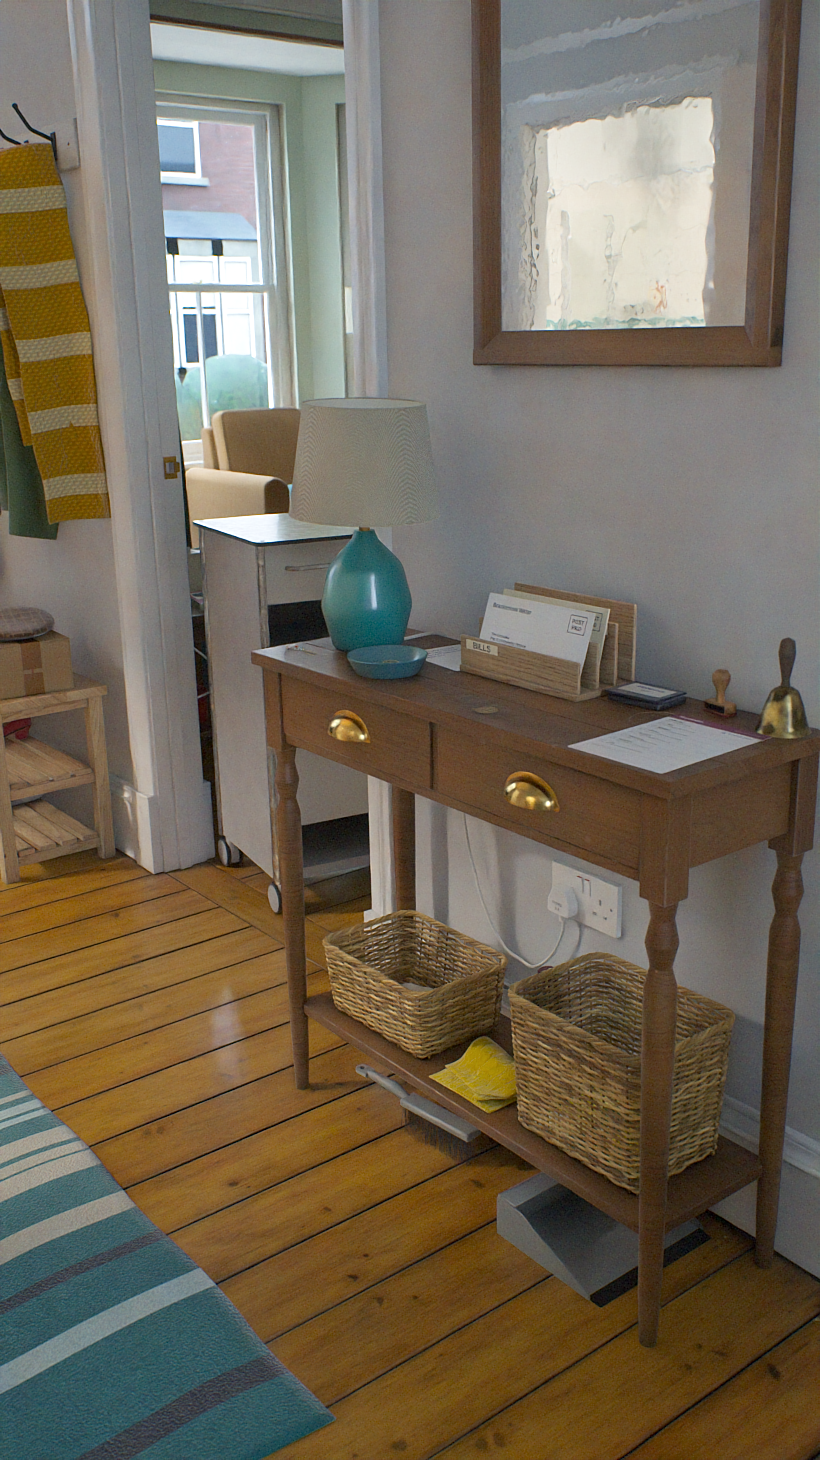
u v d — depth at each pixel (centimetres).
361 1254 196.7
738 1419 165.5
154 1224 203.6
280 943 298.5
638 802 158.1
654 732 169.5
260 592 288.4
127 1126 229.9
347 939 234.5
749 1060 194.6
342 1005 230.7
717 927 194.4
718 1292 187.5
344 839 327.4
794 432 167.8
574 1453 161.0
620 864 163.1
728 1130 197.2
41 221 305.1
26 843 340.1
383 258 223.9
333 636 216.2
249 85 706.9
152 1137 226.6
